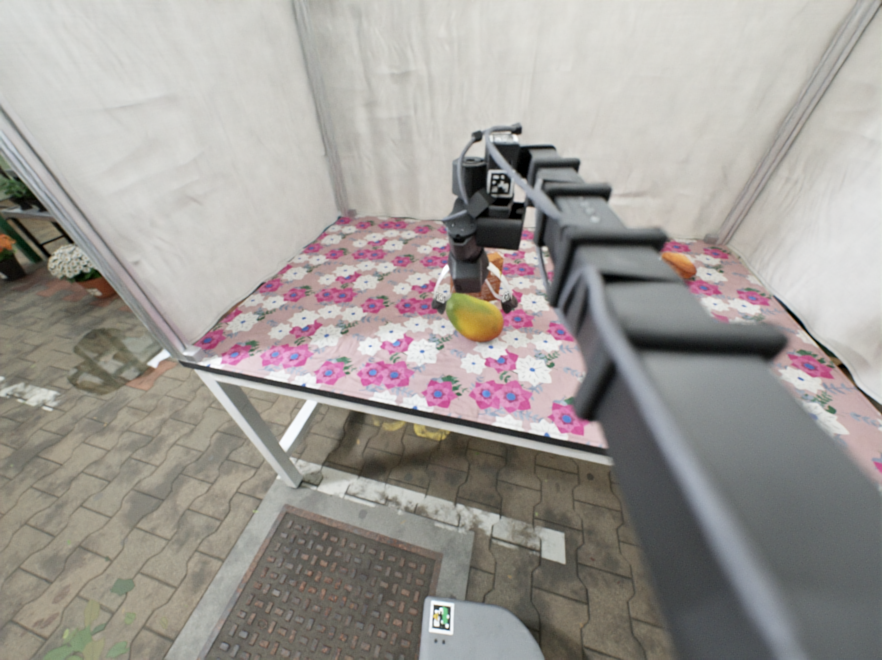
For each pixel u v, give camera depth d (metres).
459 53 0.935
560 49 0.874
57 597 1.006
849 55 0.734
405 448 1.345
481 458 1.299
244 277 0.905
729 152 0.924
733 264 0.963
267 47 0.867
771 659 0.058
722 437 0.088
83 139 0.532
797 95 0.816
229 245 0.842
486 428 0.596
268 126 0.913
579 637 0.897
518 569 1.019
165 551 1.090
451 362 0.701
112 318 2.101
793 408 0.094
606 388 0.131
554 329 0.771
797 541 0.070
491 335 0.707
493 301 0.864
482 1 0.854
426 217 1.291
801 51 0.773
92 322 2.075
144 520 1.166
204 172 0.751
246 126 0.840
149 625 0.948
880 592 0.063
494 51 0.914
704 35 0.798
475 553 1.055
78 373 1.735
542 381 0.653
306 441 1.383
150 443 1.401
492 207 0.364
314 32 0.991
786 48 0.774
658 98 0.888
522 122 1.007
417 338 0.764
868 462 0.508
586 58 0.871
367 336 0.775
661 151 0.972
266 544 1.095
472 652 0.771
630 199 1.068
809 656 0.054
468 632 0.797
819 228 0.743
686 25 0.789
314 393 0.676
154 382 1.667
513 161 0.348
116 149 0.582
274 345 0.762
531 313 0.820
